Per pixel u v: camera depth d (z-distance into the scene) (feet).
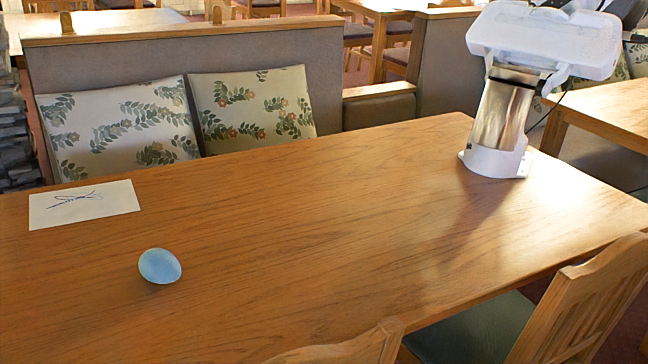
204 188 3.891
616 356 5.890
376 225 3.579
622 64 8.680
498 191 4.107
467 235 3.534
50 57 4.895
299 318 2.751
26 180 5.318
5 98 4.819
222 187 3.919
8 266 2.990
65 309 2.716
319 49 6.298
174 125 5.250
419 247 3.379
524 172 4.356
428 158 4.568
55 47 4.888
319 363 2.095
